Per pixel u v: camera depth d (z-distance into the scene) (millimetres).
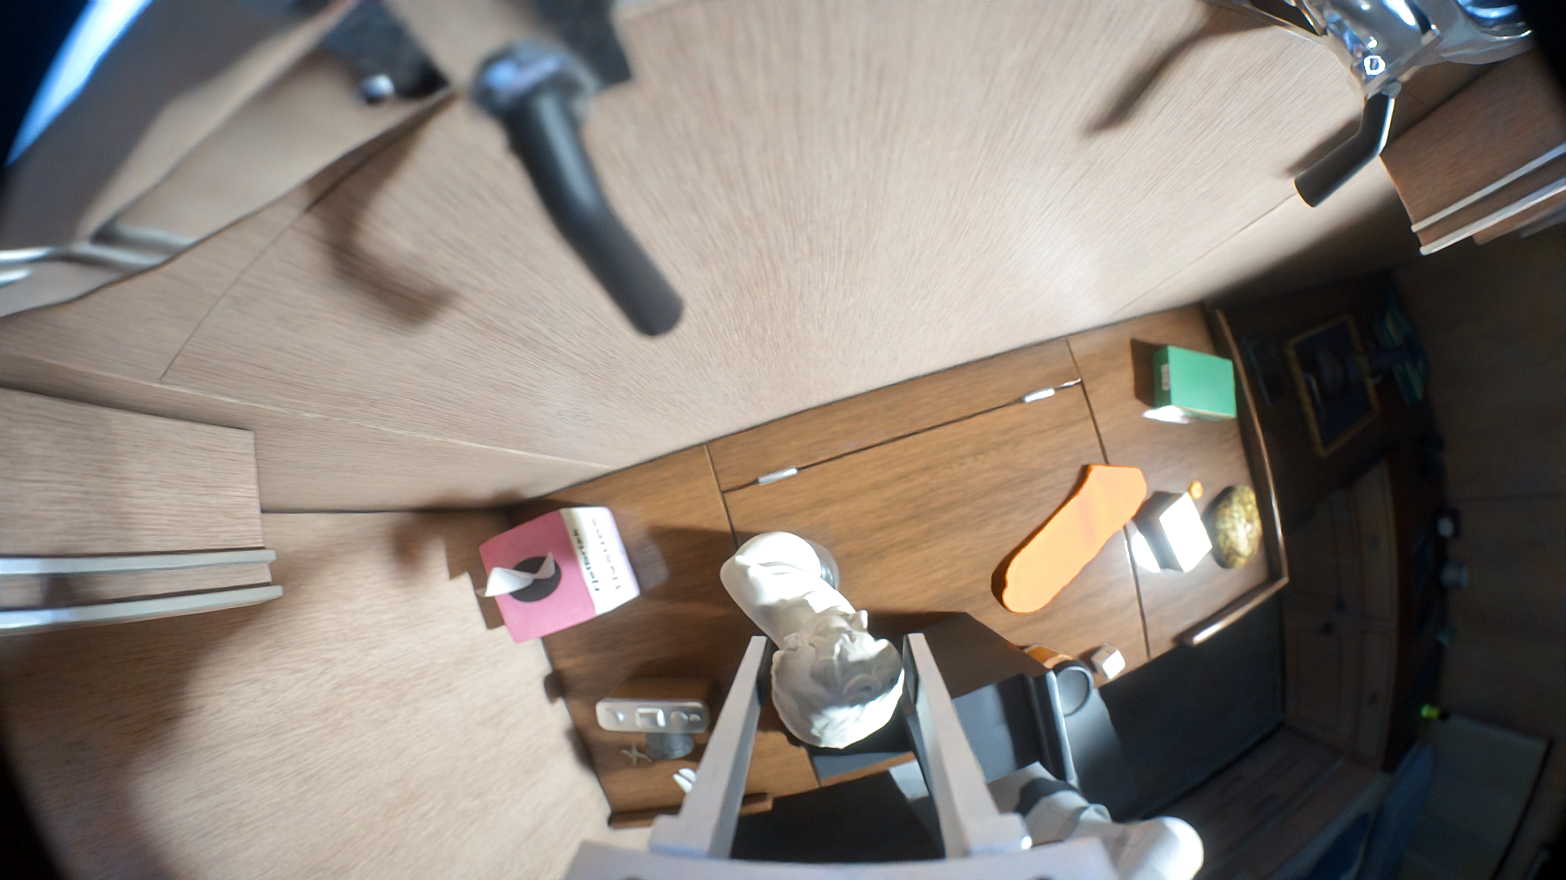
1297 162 165
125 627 82
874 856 1231
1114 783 685
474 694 401
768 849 1243
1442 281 500
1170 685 1237
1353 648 816
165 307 55
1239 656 1230
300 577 244
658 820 101
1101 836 425
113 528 53
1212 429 548
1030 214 211
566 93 53
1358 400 666
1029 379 561
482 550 441
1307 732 985
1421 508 640
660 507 563
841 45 92
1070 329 538
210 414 107
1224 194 210
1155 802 1202
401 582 358
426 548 407
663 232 154
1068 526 543
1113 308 479
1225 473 543
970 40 95
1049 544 542
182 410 92
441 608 402
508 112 51
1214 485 542
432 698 343
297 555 247
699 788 117
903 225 198
